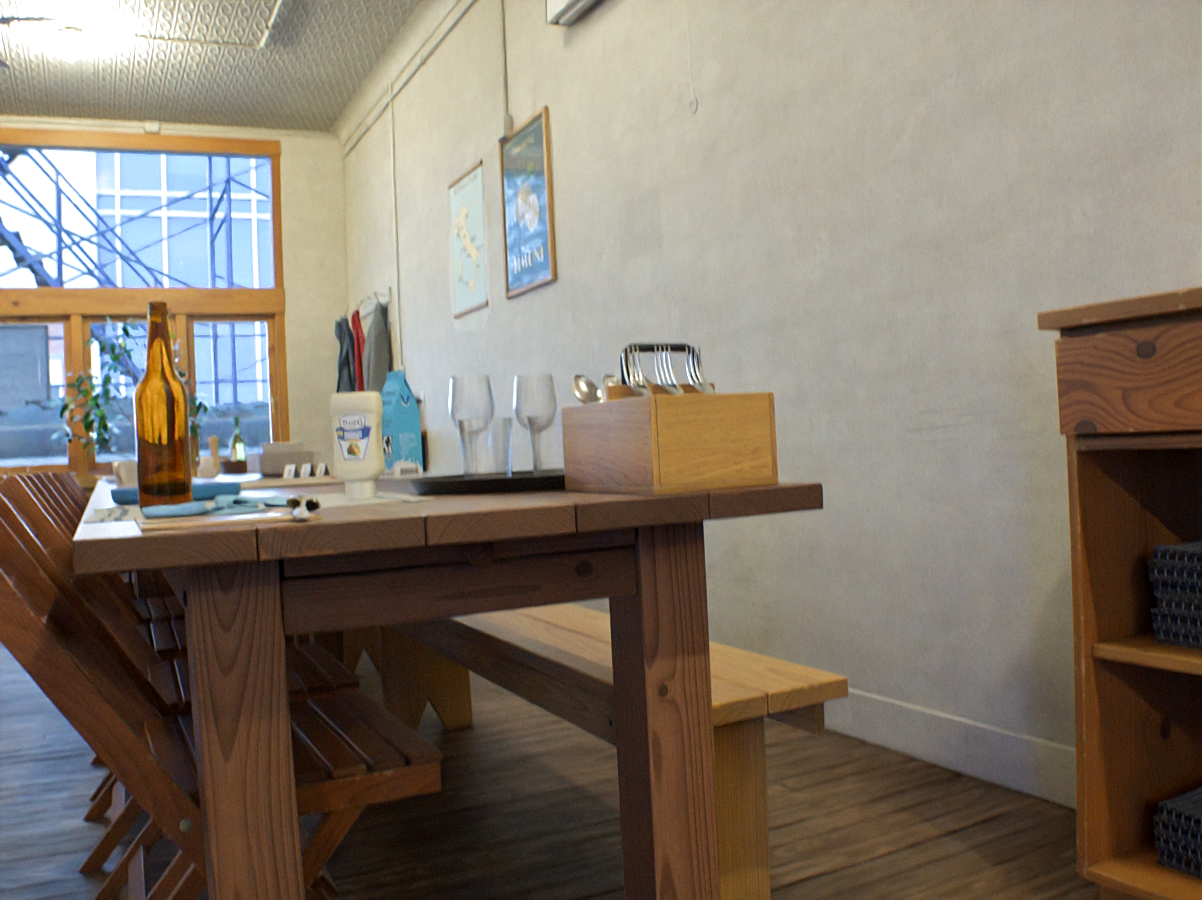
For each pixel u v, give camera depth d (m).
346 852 2.089
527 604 1.180
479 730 3.012
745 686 1.533
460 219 5.381
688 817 1.253
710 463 1.193
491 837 2.152
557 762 2.666
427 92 5.832
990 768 2.289
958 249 2.340
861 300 2.651
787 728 2.861
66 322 6.889
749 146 3.059
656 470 1.160
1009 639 2.250
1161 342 1.416
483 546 1.110
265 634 1.037
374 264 7.009
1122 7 1.906
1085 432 1.541
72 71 6.038
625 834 1.299
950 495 2.400
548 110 4.342
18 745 2.953
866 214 2.615
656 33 3.511
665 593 1.247
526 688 1.914
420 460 2.566
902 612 2.561
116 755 1.088
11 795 2.483
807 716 1.610
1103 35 1.950
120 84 6.333
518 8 4.593
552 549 1.183
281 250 7.528
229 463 4.974
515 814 2.288
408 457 2.541
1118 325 1.501
